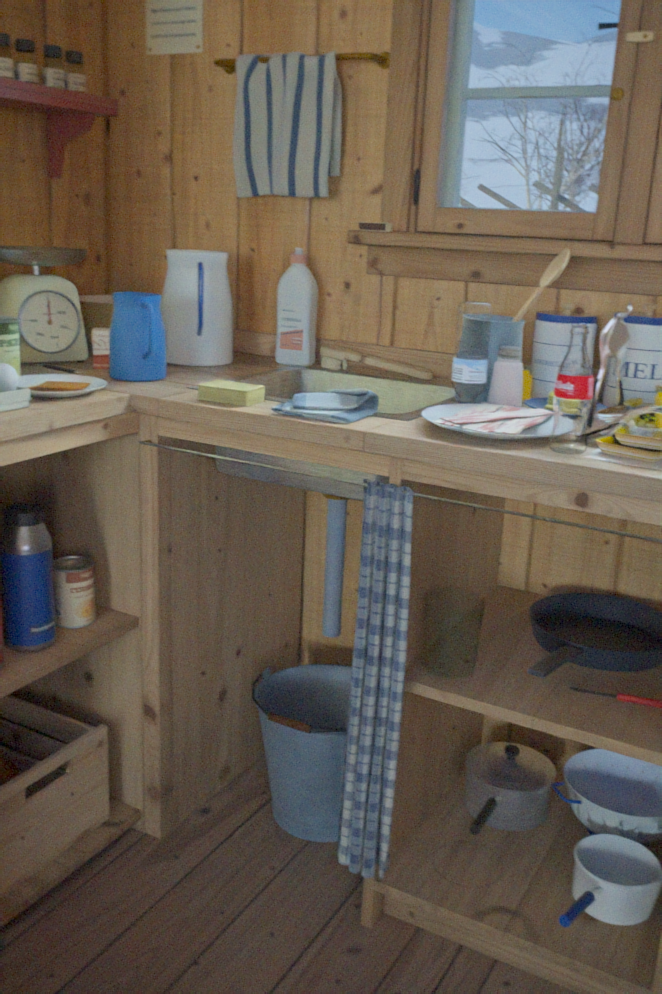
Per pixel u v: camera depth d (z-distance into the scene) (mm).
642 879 1631
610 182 1687
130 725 1836
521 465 1295
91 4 2085
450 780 1911
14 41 1926
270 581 2067
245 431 1506
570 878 1656
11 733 1919
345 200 1941
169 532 1717
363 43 1848
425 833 1760
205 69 2030
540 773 1790
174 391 1641
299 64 1833
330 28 1874
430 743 1762
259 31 1949
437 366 1908
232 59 1923
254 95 1908
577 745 1965
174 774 1871
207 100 2045
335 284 1996
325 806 1847
